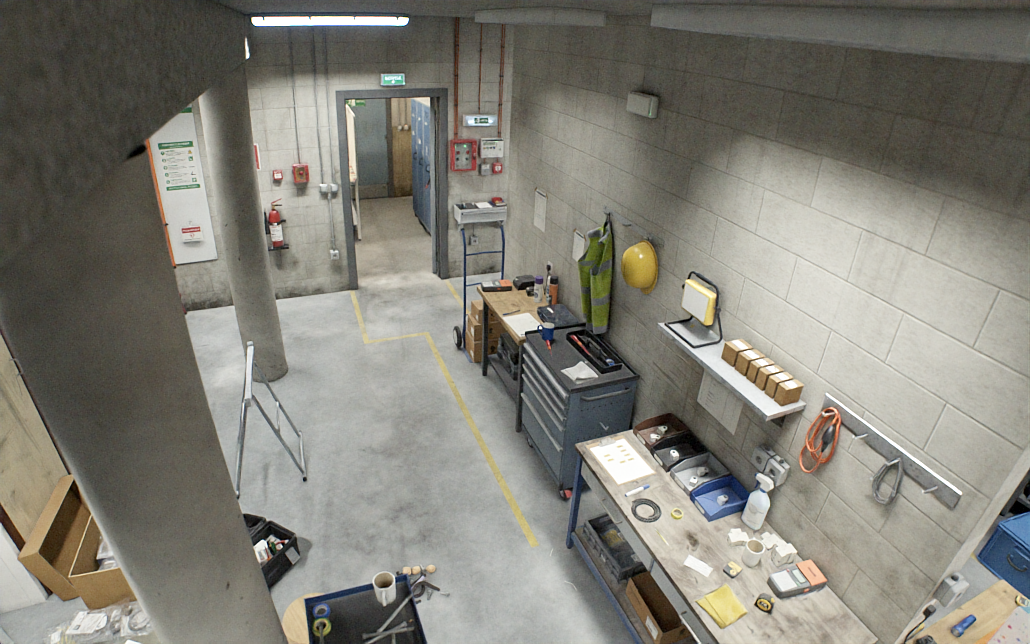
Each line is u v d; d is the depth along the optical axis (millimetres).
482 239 6548
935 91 1511
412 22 5153
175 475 1171
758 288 2355
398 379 4731
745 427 2544
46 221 594
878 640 1933
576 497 3059
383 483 3653
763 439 2439
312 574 2971
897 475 1800
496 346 5028
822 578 2131
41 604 2614
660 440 2888
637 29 2849
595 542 3030
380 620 1865
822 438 2033
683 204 2748
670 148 2771
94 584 2538
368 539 3231
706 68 2425
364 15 4264
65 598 2630
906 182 1649
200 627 1369
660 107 2789
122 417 1042
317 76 5047
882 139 1701
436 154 5959
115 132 868
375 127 8786
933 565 1705
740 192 2367
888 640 1892
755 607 2065
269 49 4768
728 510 2481
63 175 651
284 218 5539
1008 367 1434
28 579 2534
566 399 3238
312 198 5564
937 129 1526
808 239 2063
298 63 4925
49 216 602
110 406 1020
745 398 2210
